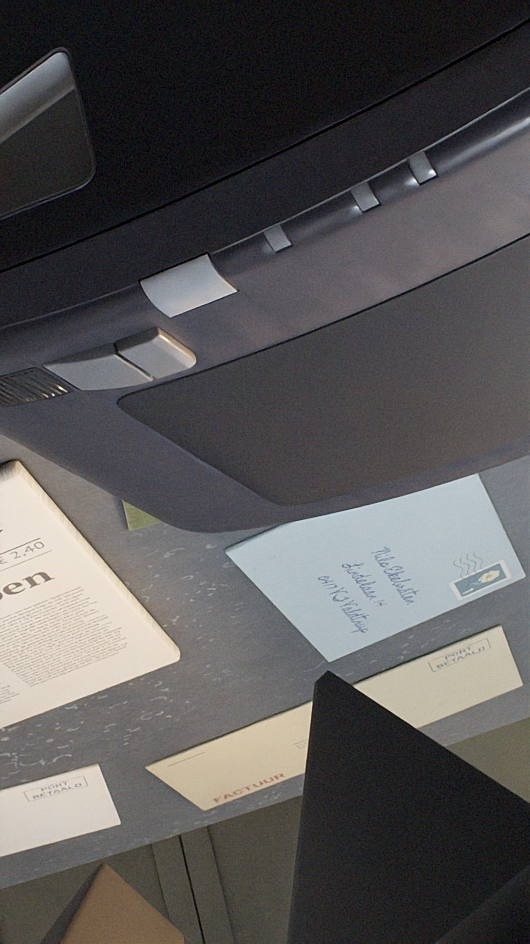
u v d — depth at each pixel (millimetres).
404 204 239
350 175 239
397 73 238
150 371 275
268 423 304
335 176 240
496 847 69
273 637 743
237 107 253
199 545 638
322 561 681
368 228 243
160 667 736
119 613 653
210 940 2705
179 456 320
